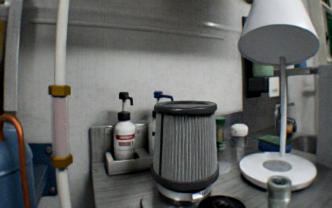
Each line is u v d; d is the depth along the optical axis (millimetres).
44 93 449
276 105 730
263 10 349
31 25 446
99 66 513
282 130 410
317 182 282
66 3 255
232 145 582
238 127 575
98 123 499
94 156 474
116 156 444
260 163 391
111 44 531
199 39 651
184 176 296
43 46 456
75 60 488
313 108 1001
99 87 509
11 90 375
